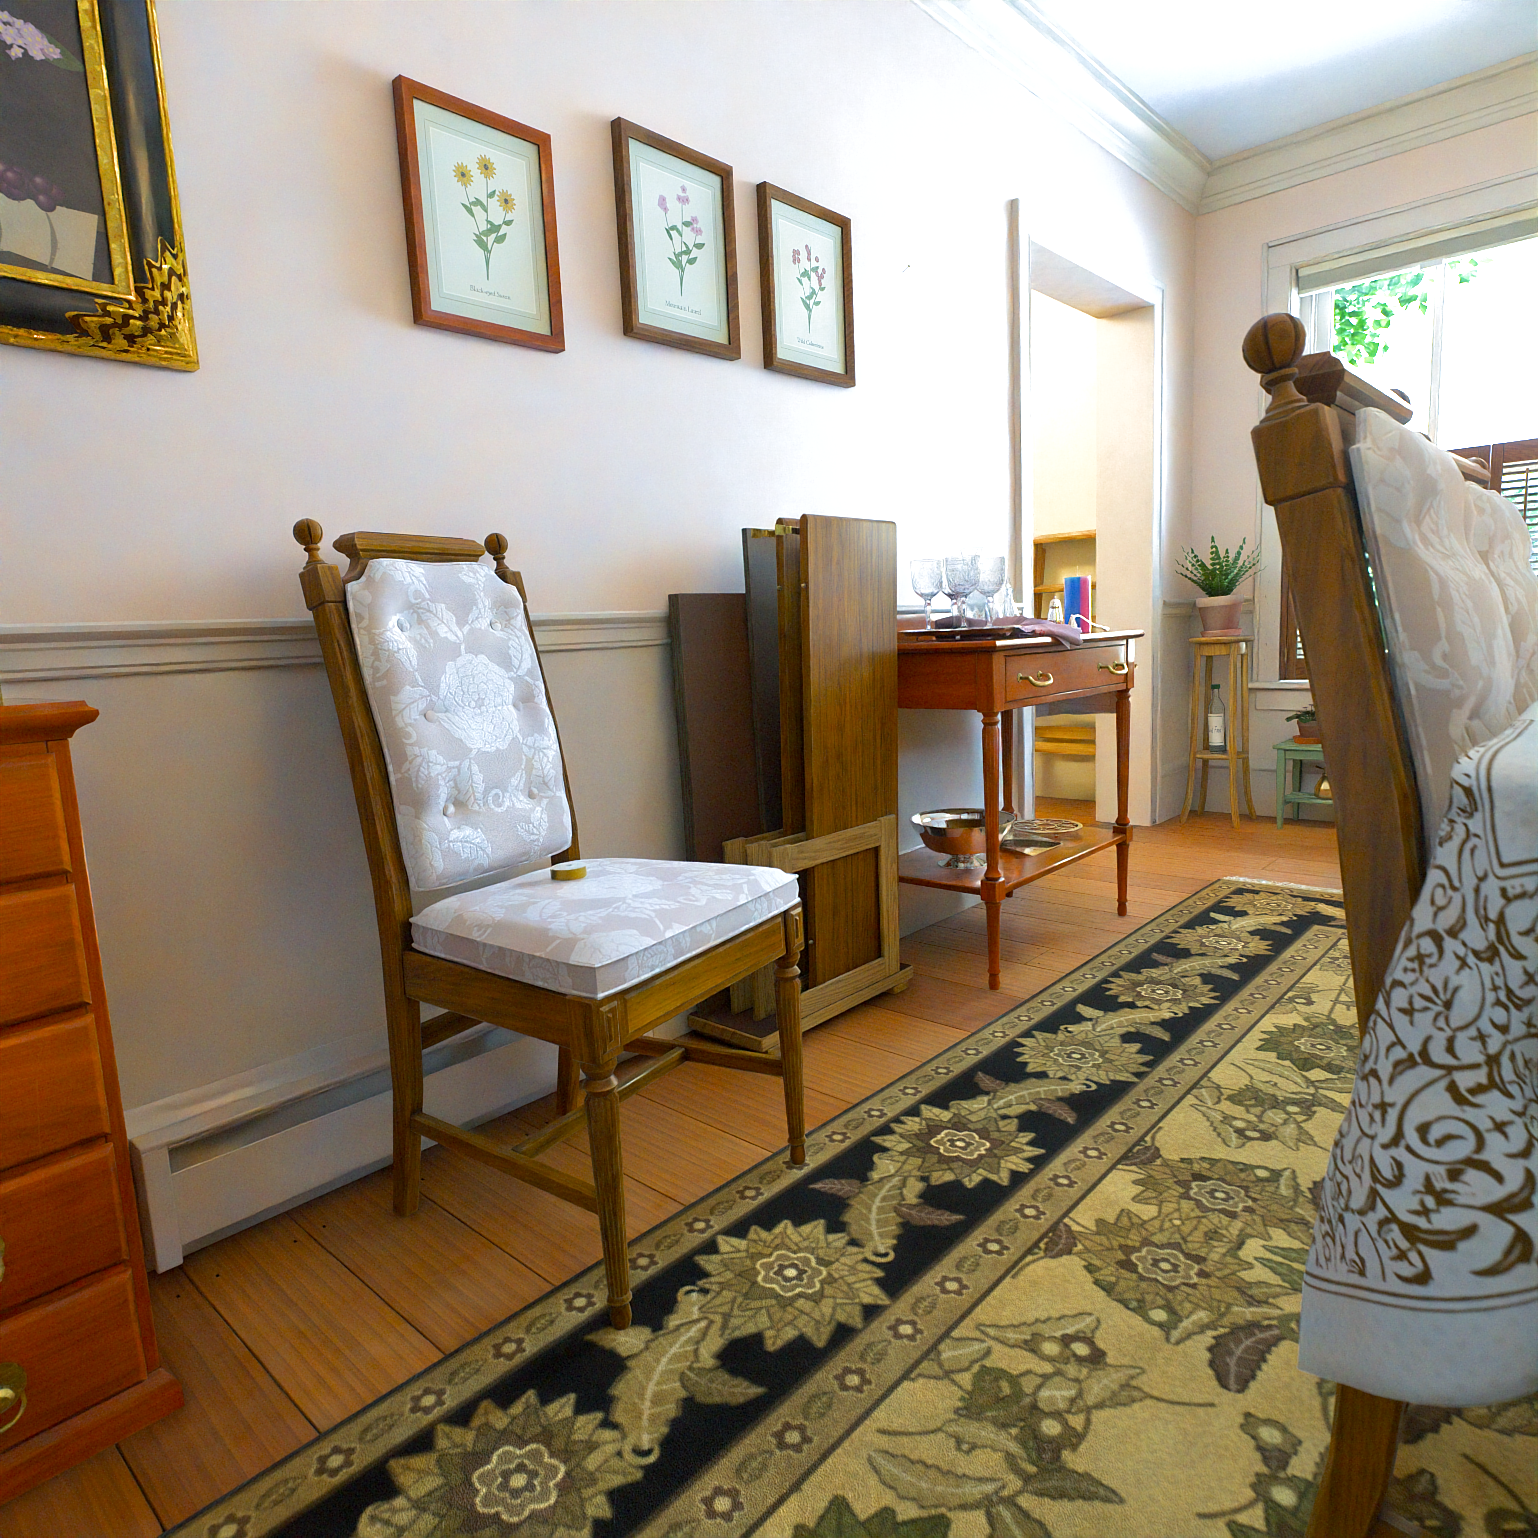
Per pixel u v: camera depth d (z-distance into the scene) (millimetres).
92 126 1254
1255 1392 1064
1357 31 2987
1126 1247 1317
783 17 2172
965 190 2737
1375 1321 478
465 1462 1021
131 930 1355
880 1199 1454
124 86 1248
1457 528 755
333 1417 1101
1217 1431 1015
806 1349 1158
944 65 2627
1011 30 2782
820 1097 1799
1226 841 3643
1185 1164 1509
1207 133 3579
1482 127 3315
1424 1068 475
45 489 1254
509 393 1732
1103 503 3915
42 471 1251
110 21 1236
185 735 1389
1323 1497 744
